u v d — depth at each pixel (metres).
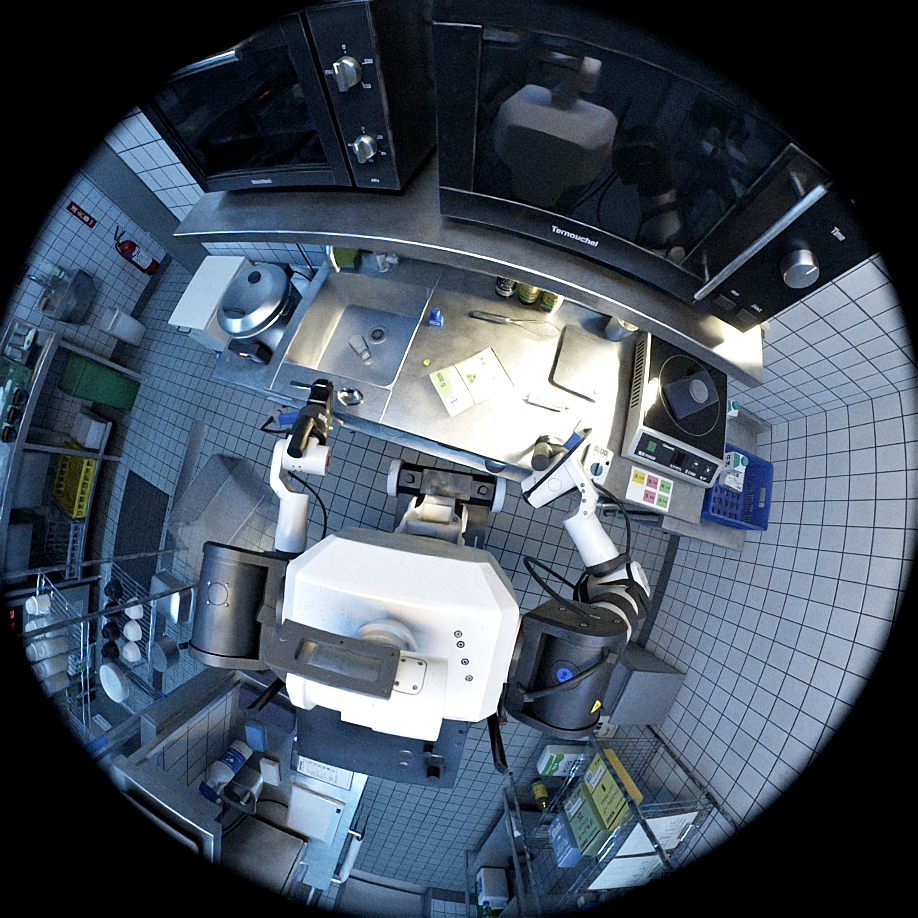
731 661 0.839
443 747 0.245
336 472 1.669
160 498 1.634
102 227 1.190
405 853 1.254
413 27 0.162
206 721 0.575
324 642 0.170
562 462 0.513
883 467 0.469
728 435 1.088
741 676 0.757
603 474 0.794
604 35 0.095
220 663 0.236
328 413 0.680
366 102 0.210
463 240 0.348
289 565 0.291
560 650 0.275
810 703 0.458
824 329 0.474
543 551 1.610
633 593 0.440
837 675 0.422
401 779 0.238
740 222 0.184
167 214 0.887
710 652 0.969
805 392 0.716
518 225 0.322
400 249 0.365
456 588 0.287
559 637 0.275
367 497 1.651
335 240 0.366
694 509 0.800
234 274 1.029
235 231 0.361
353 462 1.676
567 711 0.250
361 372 1.062
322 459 0.599
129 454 1.684
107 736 0.337
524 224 0.317
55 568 0.686
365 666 0.177
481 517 1.470
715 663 0.912
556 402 0.826
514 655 0.285
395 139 0.265
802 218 0.141
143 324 1.847
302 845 0.591
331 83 0.186
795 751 0.418
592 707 0.249
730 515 1.031
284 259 1.080
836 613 0.507
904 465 0.402
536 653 0.287
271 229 0.358
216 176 0.322
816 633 0.548
